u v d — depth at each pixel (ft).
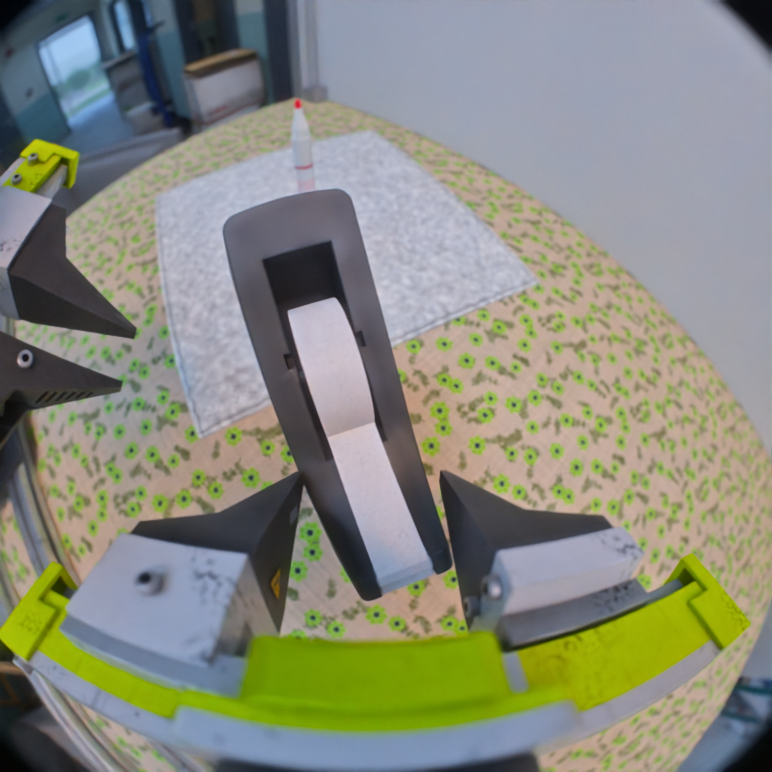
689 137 0.564
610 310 1.068
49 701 0.295
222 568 0.187
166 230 1.094
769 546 0.664
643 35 0.383
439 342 0.949
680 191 0.745
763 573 0.613
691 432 0.883
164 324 0.927
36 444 0.721
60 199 2.737
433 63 1.088
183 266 1.012
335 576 0.687
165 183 1.269
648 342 1.027
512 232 1.188
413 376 0.901
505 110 1.077
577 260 1.163
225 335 0.906
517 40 0.748
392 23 0.987
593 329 1.020
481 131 1.253
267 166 1.285
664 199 0.827
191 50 4.072
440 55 1.027
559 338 0.989
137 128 5.278
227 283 0.984
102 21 4.534
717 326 0.920
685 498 0.782
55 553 0.567
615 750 0.406
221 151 1.389
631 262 1.143
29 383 0.213
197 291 0.968
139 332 0.911
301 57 1.390
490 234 1.150
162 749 0.343
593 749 0.429
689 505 0.771
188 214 1.134
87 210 1.215
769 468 0.828
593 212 1.140
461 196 1.262
